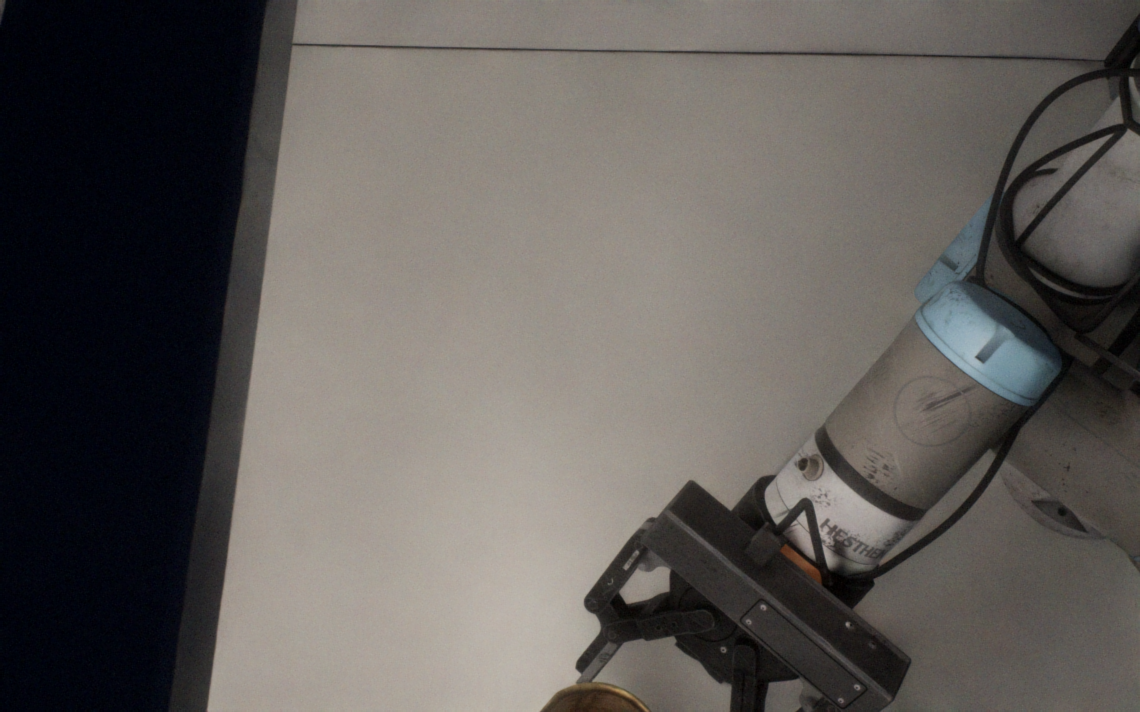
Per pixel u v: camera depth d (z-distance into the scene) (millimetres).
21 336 133
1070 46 940
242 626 834
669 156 942
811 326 892
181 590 124
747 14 918
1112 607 819
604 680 814
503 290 909
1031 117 545
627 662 817
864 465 504
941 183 926
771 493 544
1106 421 541
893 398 495
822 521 518
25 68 144
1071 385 548
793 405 873
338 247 925
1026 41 937
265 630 832
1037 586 825
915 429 490
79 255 136
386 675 820
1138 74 522
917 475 497
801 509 469
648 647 820
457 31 957
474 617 830
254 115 144
